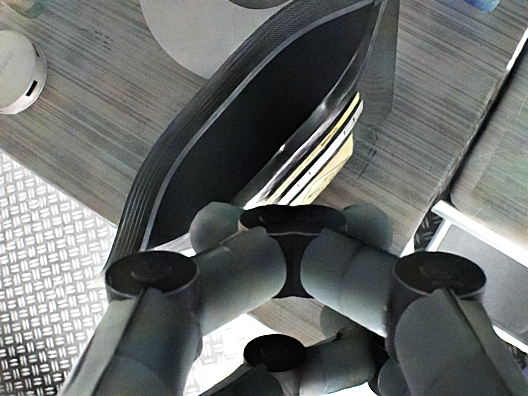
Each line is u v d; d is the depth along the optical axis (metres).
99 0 0.440
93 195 0.425
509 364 0.086
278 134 0.282
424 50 0.392
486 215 0.418
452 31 0.389
